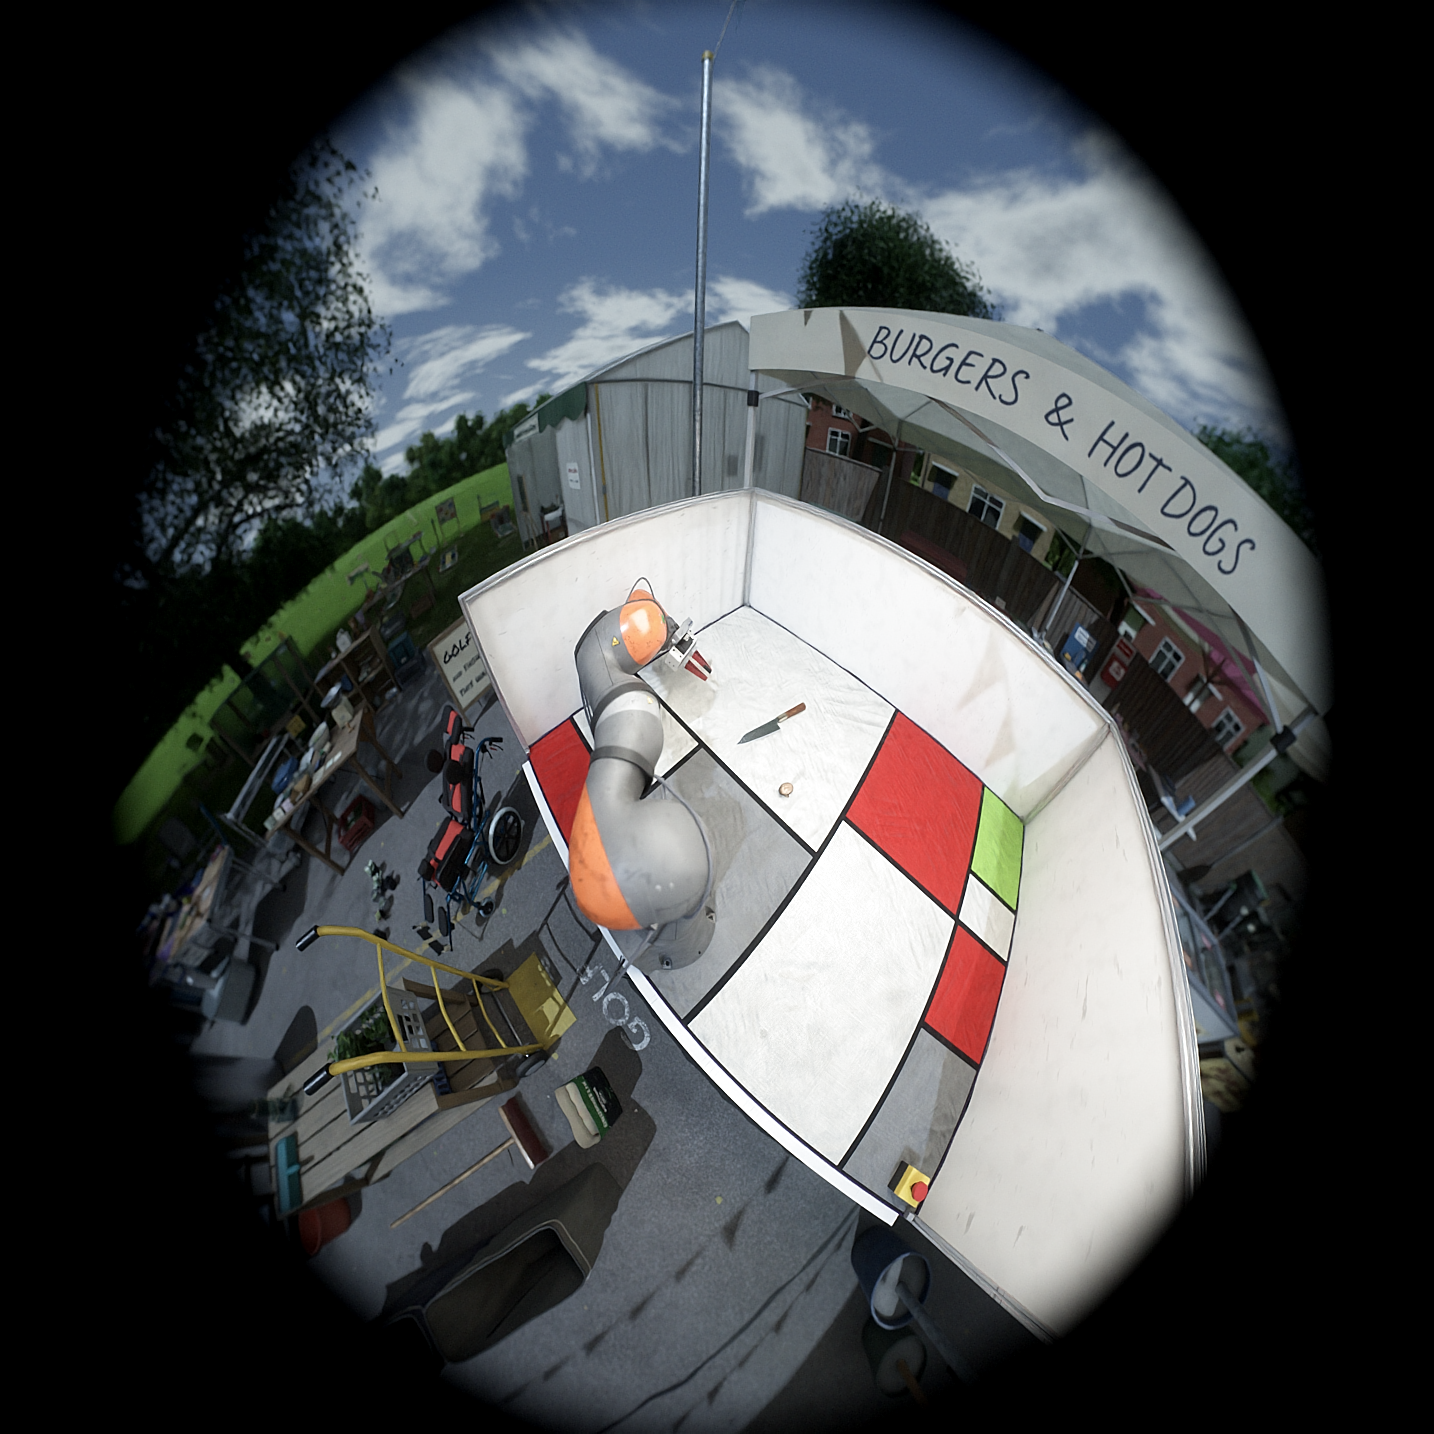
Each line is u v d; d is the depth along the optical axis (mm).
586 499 2091
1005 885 658
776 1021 531
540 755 976
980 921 607
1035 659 628
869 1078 408
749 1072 453
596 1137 559
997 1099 224
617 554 951
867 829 852
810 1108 383
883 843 819
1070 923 332
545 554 738
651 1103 819
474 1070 635
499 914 1292
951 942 591
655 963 585
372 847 1250
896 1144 278
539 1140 574
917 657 1031
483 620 683
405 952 497
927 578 874
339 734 1040
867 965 599
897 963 588
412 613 3436
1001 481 1864
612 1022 1059
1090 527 1191
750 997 572
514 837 1537
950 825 836
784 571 1369
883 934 646
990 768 898
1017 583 2235
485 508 7083
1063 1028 191
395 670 2264
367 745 1830
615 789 430
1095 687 1609
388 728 2016
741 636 1450
